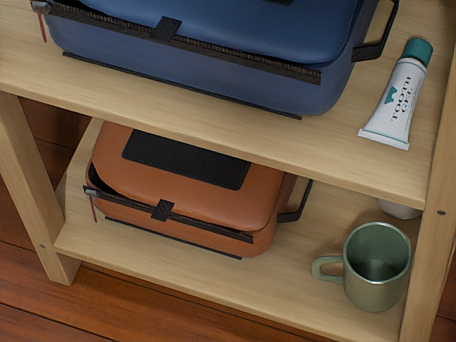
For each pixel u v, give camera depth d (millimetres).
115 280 1483
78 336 1445
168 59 1015
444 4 1083
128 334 1443
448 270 1334
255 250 1332
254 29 956
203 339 1434
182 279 1346
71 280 1478
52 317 1461
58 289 1481
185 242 1363
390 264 1333
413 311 1168
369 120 1000
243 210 1289
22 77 1066
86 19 1003
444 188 943
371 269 1333
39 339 1446
